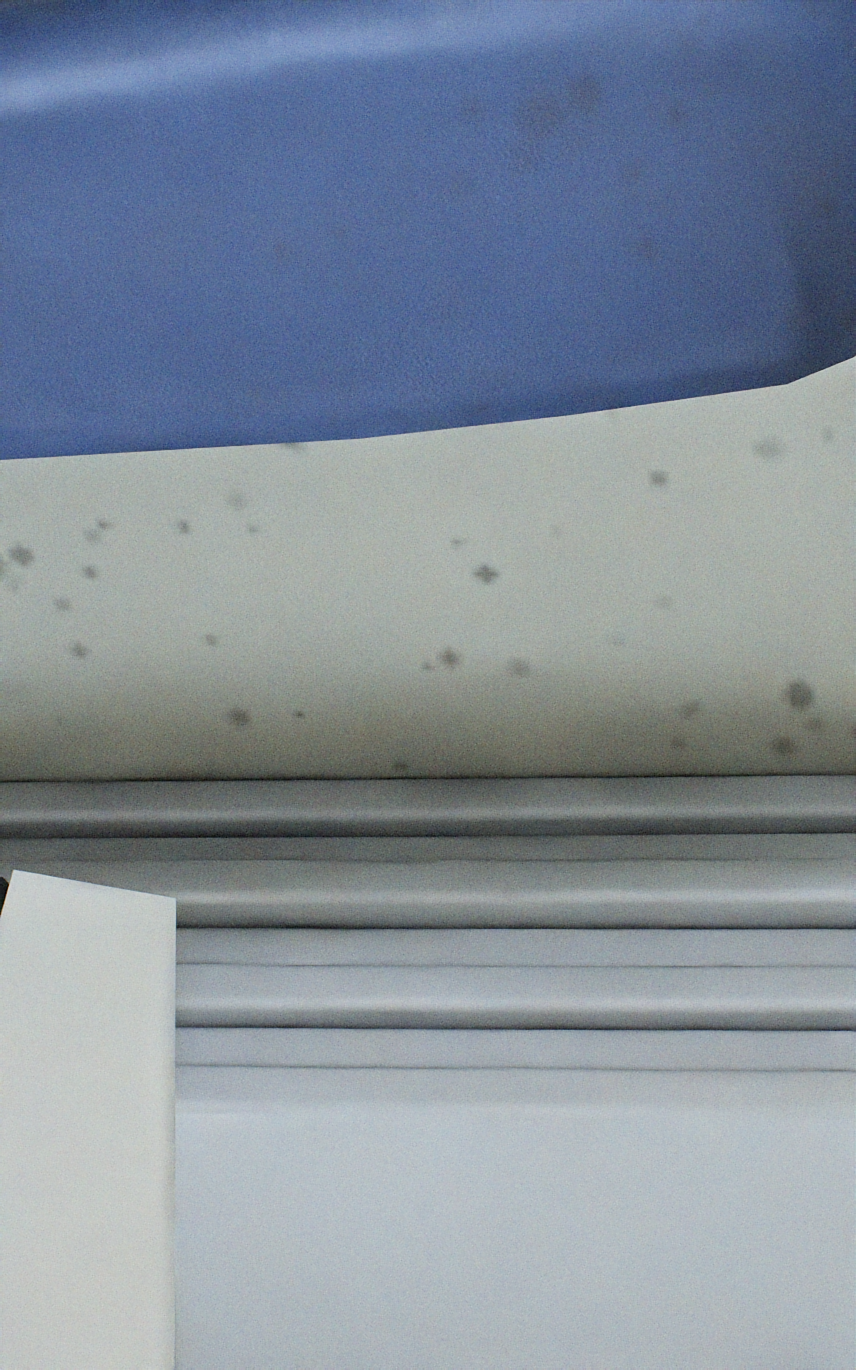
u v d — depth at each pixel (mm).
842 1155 210
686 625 220
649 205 173
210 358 179
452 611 221
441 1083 213
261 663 227
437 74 171
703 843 226
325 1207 220
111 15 175
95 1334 89
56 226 175
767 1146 210
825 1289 220
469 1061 216
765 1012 214
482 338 178
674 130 171
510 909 223
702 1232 217
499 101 171
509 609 221
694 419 207
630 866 223
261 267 175
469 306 177
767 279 175
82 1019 102
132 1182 95
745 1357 227
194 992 221
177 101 172
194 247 175
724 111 170
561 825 229
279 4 172
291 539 218
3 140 173
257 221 174
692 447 209
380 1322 229
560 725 228
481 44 171
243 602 223
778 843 225
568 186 173
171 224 174
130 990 104
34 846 234
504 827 230
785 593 217
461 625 222
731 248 174
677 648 221
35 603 225
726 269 175
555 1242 220
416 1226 220
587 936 222
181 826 233
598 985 217
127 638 226
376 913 224
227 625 225
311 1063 217
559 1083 212
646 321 177
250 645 226
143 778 236
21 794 236
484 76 171
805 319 177
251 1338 232
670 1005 215
